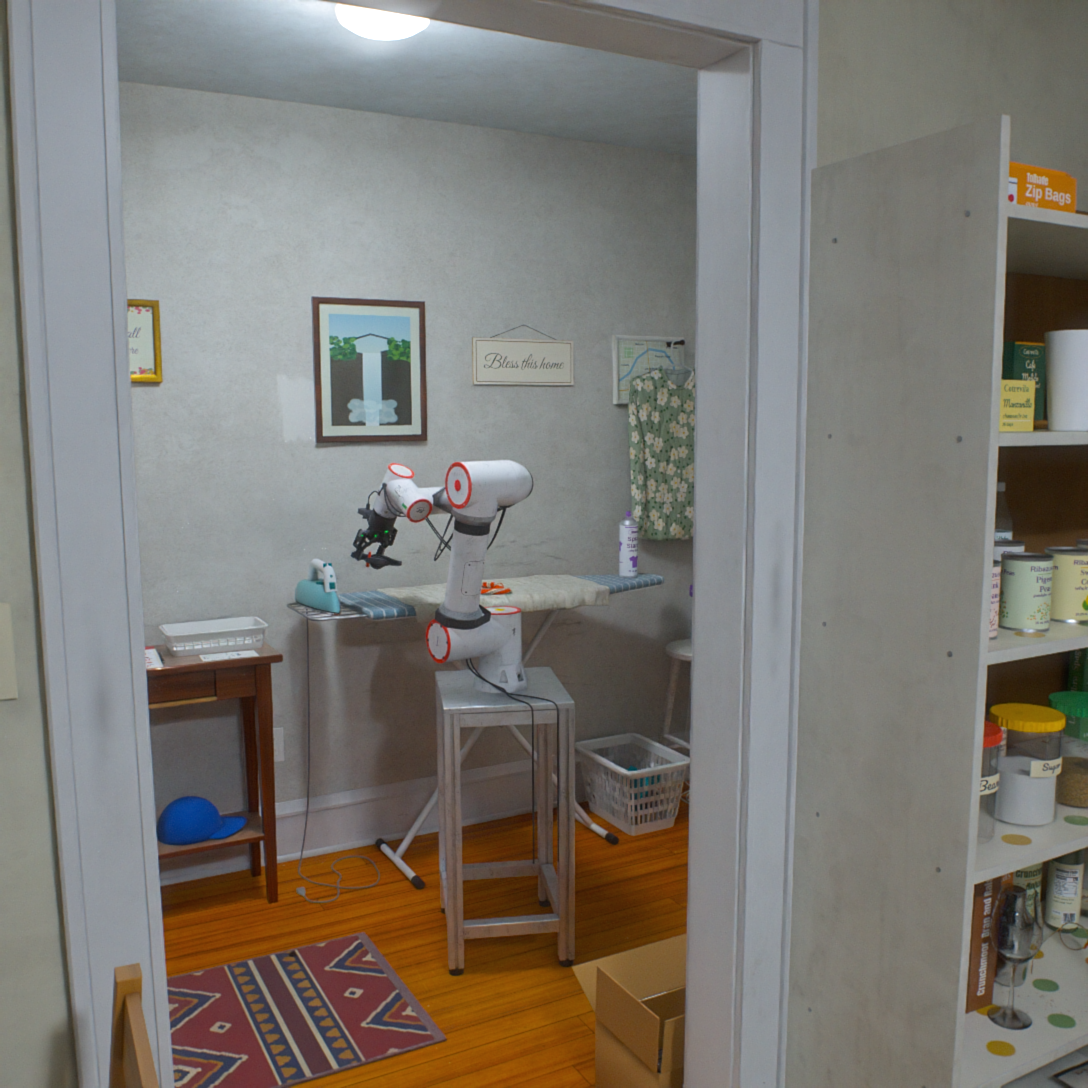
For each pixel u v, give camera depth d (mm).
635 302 3897
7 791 1210
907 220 1470
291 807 3471
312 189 3288
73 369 1178
